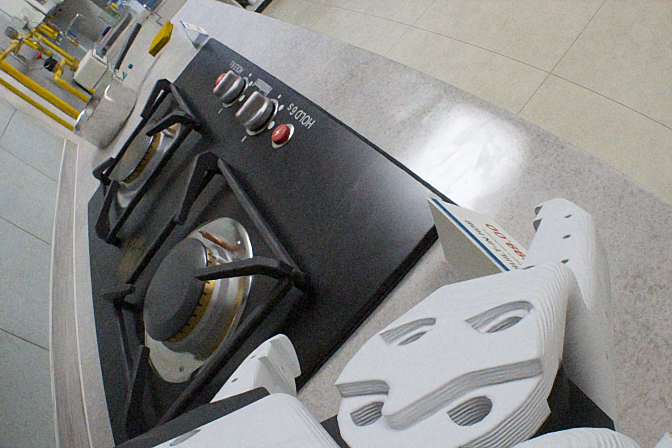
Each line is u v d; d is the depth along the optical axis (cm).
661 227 22.5
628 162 108.5
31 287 67.5
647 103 110.3
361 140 41.8
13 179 87.7
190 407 40.2
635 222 23.8
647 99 110.7
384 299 33.5
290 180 45.9
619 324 22.1
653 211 23.2
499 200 31.0
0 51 135.9
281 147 49.7
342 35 232.4
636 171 105.9
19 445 41.5
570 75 132.5
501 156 32.4
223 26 87.8
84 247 82.6
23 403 47.5
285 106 53.3
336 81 50.5
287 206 44.3
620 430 19.3
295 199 44.0
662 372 19.2
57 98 136.0
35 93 140.7
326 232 39.3
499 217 30.4
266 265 35.6
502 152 32.5
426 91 40.6
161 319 44.0
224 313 42.9
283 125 50.0
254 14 79.3
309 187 43.5
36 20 191.8
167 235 55.1
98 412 52.8
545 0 153.0
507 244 26.9
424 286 31.8
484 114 35.1
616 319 22.3
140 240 62.9
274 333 37.7
